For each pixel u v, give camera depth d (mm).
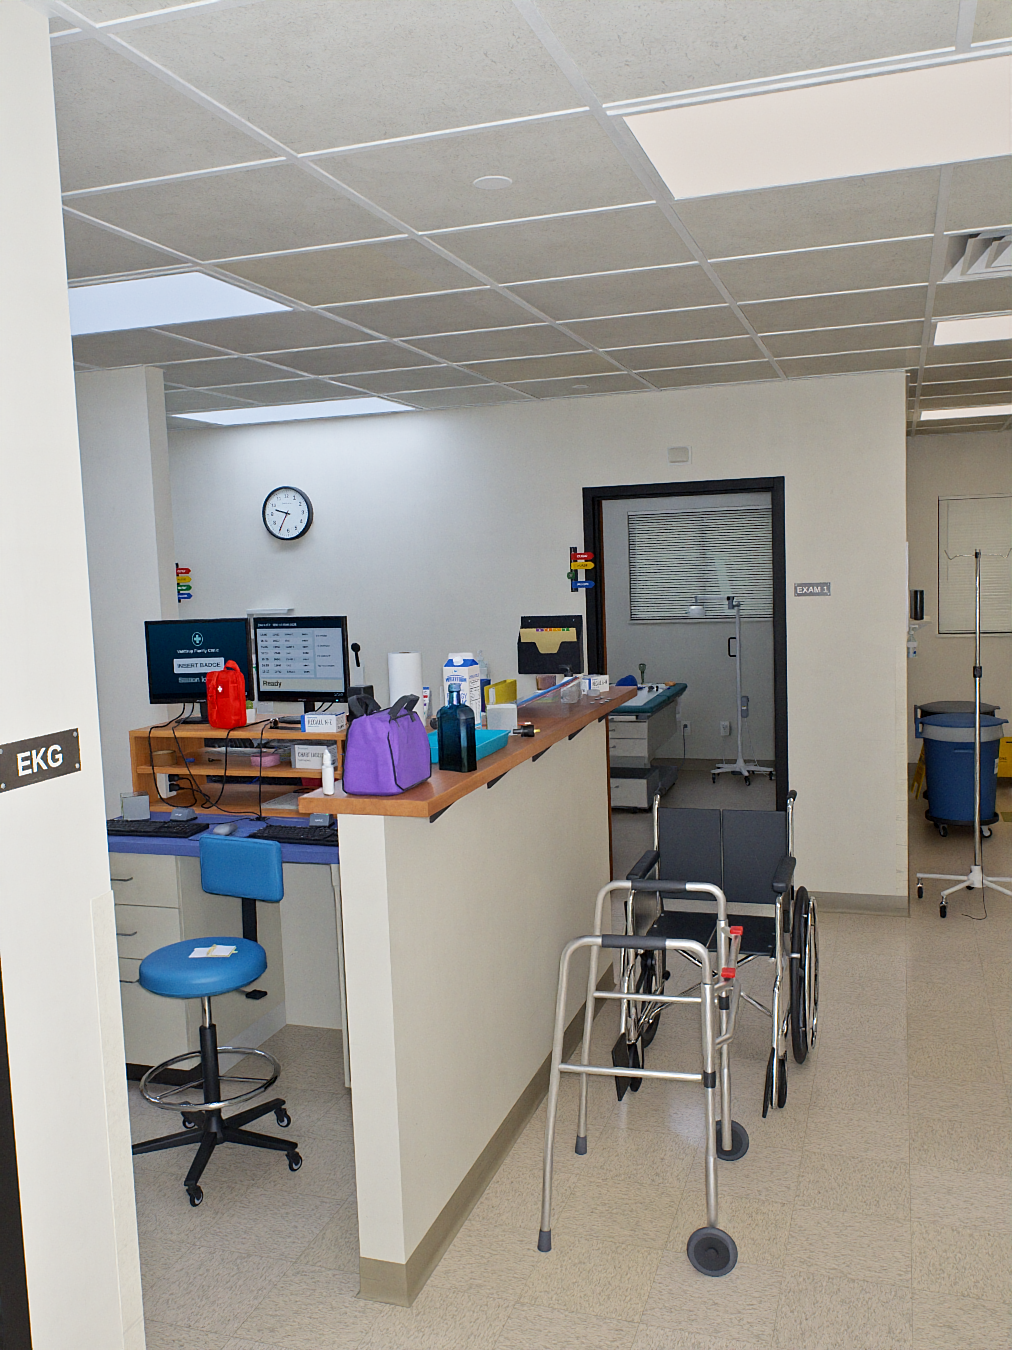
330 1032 4558
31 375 1643
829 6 1746
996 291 3795
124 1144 1828
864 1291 2854
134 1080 4187
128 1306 1836
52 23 1707
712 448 5769
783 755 5804
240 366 4670
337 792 2814
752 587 9417
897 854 5688
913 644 6857
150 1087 4132
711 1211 2942
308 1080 4140
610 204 2693
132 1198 1847
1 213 1589
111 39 1753
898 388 5469
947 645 8980
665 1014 4611
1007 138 2329
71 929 1717
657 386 5675
